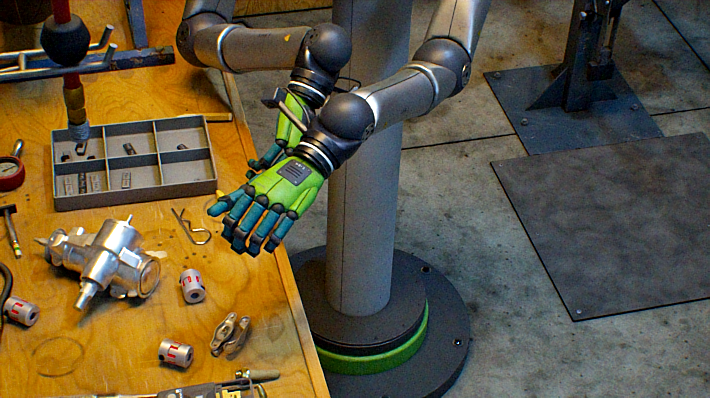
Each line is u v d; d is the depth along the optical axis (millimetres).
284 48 1787
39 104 2016
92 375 1583
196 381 1583
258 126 3413
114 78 2080
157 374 1589
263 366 1607
